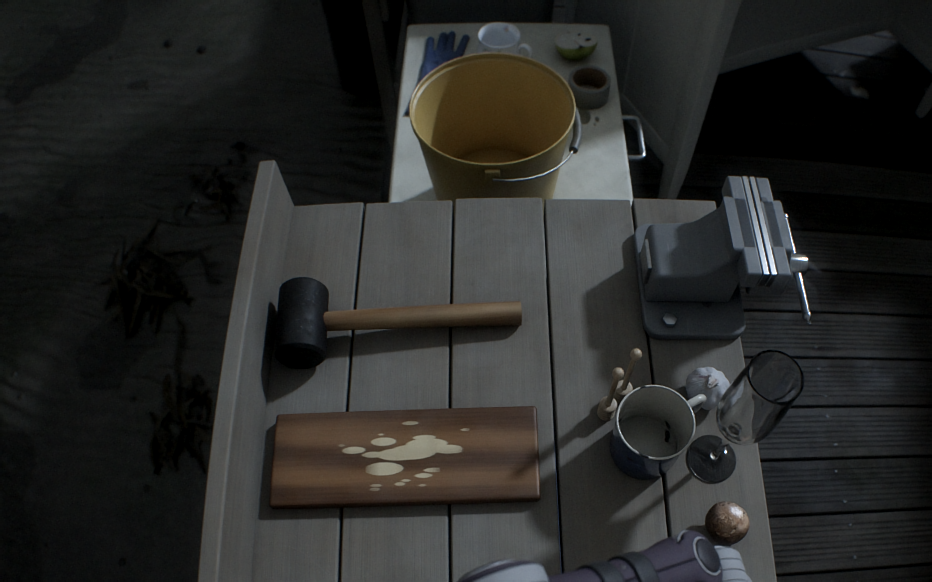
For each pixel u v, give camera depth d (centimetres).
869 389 180.0
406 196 125.4
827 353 182.5
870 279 192.2
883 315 189.6
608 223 87.6
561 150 105.6
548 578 36.4
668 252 78.1
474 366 79.5
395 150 129.2
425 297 82.1
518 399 78.6
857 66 225.1
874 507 169.0
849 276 191.8
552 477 75.9
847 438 174.6
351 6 270.8
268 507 72.4
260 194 75.0
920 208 203.7
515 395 78.7
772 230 73.9
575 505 75.1
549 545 73.4
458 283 83.0
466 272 83.6
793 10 179.2
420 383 78.4
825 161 207.2
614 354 81.4
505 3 149.2
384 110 173.4
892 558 164.9
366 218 85.4
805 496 168.5
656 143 174.8
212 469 64.1
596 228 87.2
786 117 211.7
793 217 197.2
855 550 164.9
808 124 211.6
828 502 168.5
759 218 74.3
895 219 201.0
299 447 73.2
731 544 73.6
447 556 72.4
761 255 72.6
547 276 86.2
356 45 292.1
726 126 207.6
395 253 83.9
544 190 111.7
